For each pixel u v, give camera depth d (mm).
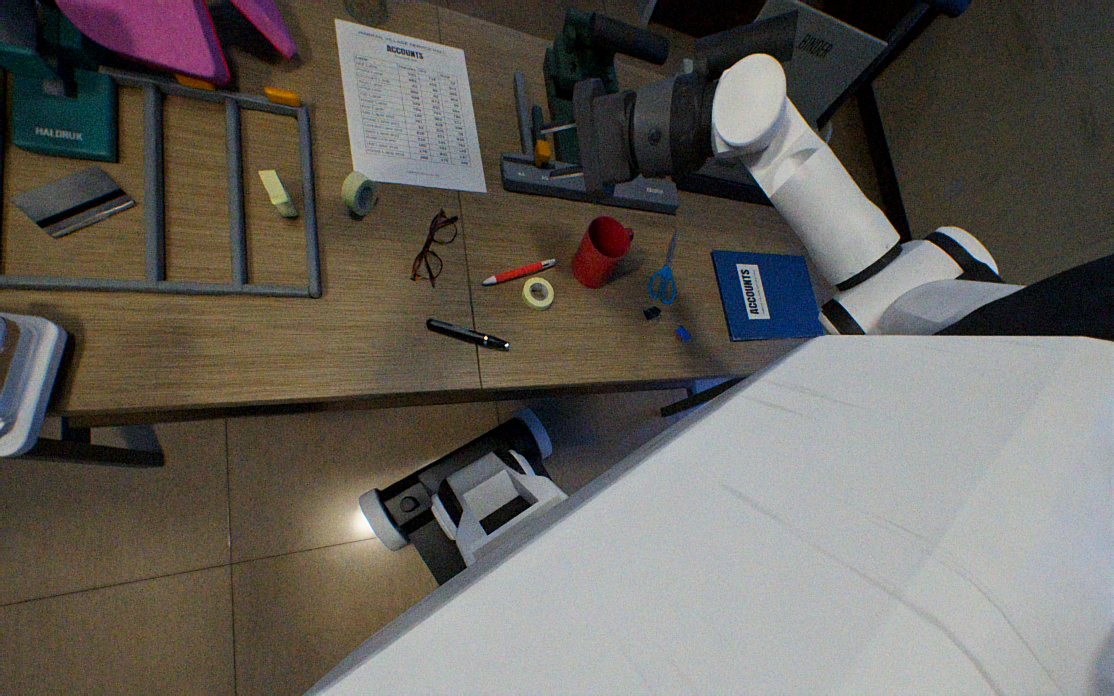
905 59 2317
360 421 1189
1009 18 1898
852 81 746
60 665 883
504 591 67
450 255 610
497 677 56
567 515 80
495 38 709
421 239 597
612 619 59
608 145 434
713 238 832
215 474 1040
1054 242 1834
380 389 541
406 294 576
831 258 394
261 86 549
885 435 78
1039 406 75
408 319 571
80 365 432
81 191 451
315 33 589
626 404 1548
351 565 1120
